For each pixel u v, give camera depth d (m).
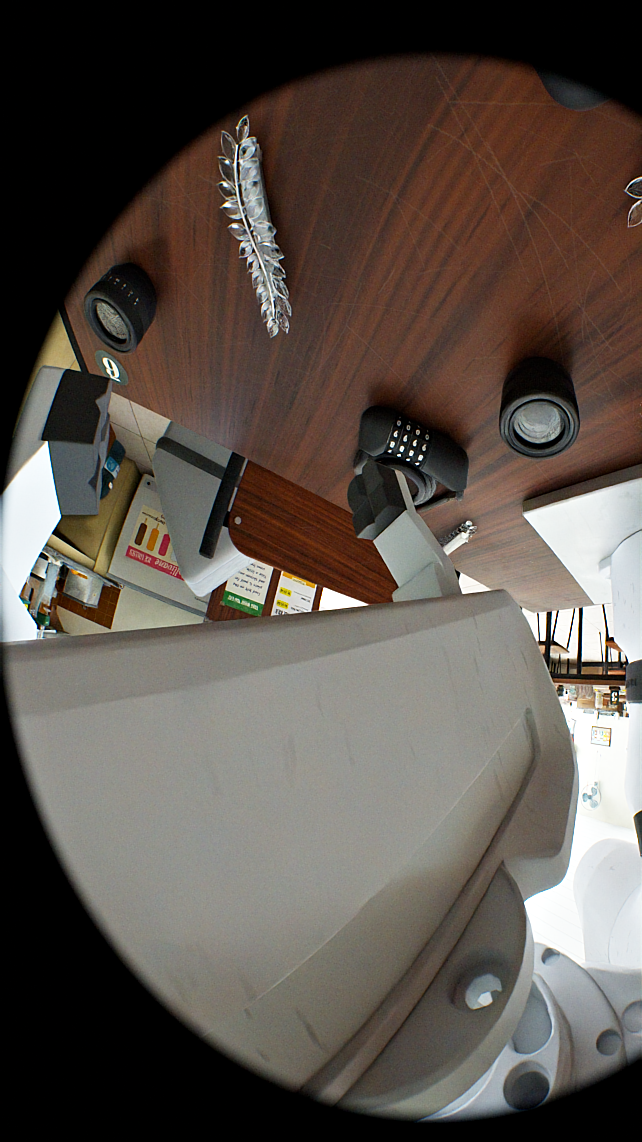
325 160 0.073
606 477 0.215
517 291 0.120
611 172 0.061
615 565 0.290
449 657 0.068
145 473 1.859
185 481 0.526
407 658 0.057
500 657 0.090
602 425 0.179
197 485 0.546
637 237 0.079
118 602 1.912
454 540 0.366
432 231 0.101
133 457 1.642
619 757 4.897
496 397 0.183
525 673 0.103
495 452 0.230
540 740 0.094
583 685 1.938
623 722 5.051
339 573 0.433
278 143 0.063
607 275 0.099
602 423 0.177
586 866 0.256
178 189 0.066
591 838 3.992
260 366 0.180
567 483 0.242
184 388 0.195
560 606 0.535
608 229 0.081
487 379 0.172
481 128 0.060
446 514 0.332
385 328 0.151
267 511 0.368
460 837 0.053
